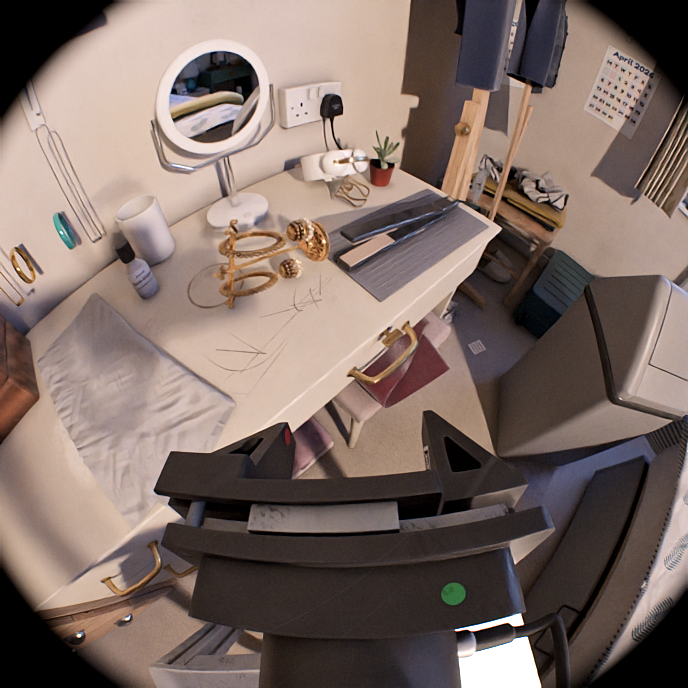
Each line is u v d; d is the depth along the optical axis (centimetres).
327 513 6.9
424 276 43.6
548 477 97.6
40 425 26.3
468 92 81.8
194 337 35.7
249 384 33.0
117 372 31.8
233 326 36.9
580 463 100.2
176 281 40.6
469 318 137.0
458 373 121.1
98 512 22.6
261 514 7.0
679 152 53.4
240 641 61.9
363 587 5.3
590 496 84.5
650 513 48.9
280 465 11.2
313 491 7.2
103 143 28.8
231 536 6.2
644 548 41.8
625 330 49.9
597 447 74.0
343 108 52.2
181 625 61.3
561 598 54.7
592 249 129.0
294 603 5.0
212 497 7.2
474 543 5.5
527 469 99.6
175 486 7.4
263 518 6.8
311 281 41.6
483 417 111.1
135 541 26.6
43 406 27.8
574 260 142.3
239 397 32.0
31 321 34.5
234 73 29.2
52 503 21.4
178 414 29.9
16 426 25.1
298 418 41.3
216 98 30.6
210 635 24.9
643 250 103.2
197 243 45.3
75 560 18.6
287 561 5.6
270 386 33.0
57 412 27.6
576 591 52.0
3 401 22.1
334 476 97.1
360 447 103.1
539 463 99.2
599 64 62.7
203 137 34.0
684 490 36.8
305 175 51.0
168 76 23.3
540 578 71.7
